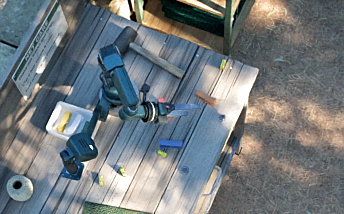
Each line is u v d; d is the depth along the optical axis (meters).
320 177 3.380
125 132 2.607
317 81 3.555
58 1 2.526
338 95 3.521
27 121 2.651
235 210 3.354
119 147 2.588
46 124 2.641
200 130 2.588
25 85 2.540
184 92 2.645
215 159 2.544
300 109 3.510
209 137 2.575
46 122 2.644
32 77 2.569
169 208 2.493
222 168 3.196
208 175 2.525
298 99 3.527
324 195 3.349
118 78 2.170
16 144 2.622
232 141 3.238
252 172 3.415
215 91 2.638
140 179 2.538
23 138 2.628
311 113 3.498
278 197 3.362
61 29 2.647
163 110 2.227
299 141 3.452
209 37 3.506
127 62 2.707
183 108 2.252
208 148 2.561
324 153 3.421
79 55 2.733
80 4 2.735
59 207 2.524
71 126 2.605
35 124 2.644
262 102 3.539
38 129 2.636
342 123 3.468
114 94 2.506
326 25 3.660
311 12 3.692
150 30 2.748
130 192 2.524
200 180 2.521
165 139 2.585
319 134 3.457
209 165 2.538
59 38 2.662
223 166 3.199
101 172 2.559
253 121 3.508
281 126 3.487
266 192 3.375
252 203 3.360
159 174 2.539
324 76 3.562
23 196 2.485
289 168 3.408
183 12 3.464
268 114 3.515
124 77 2.175
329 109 3.498
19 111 2.588
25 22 2.584
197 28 3.528
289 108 3.517
